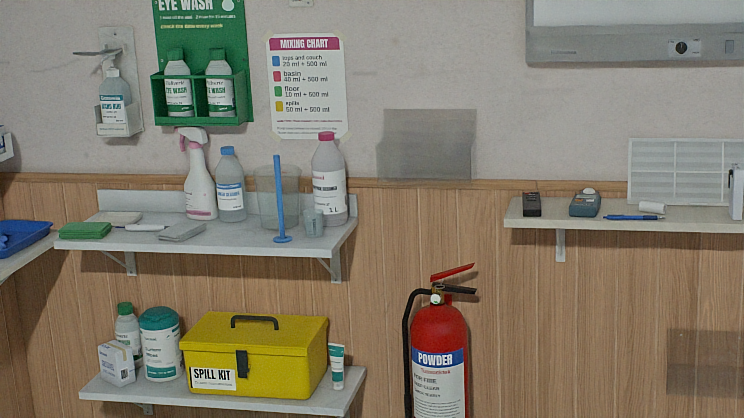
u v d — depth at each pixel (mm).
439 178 2795
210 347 2816
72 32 2908
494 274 2832
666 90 2607
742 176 2451
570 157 2706
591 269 2769
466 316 2883
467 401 2827
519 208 2652
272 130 2860
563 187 2720
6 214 3108
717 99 2587
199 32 2819
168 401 2865
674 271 2723
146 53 2878
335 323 2976
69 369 3215
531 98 2685
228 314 2989
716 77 2573
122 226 2869
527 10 2566
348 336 2979
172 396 2868
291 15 2760
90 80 2937
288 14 2761
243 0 2770
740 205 2471
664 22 2507
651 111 2629
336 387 2856
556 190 2727
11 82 2992
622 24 2529
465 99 2723
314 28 2756
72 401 3246
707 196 2599
